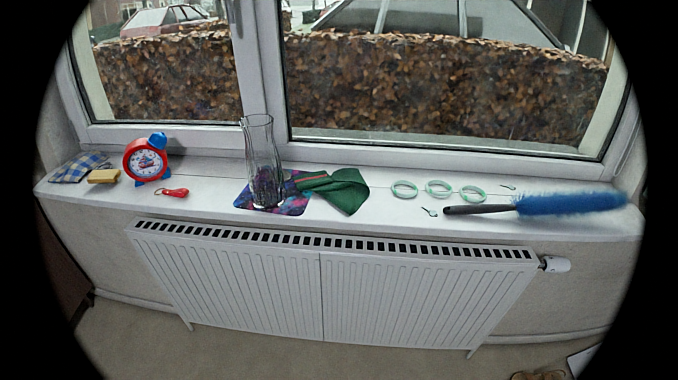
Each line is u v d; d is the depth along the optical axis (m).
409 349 1.133
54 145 0.721
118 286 1.173
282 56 0.644
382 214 0.606
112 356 1.013
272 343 1.147
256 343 1.143
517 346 1.118
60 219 0.928
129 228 0.743
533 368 1.026
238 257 0.745
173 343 1.111
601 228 0.566
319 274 0.754
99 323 1.134
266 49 0.615
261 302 0.875
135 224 0.758
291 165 0.773
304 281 0.786
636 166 0.618
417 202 0.644
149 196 0.643
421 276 0.726
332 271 0.746
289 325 0.960
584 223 0.582
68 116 0.759
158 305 1.198
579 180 0.736
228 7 0.498
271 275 0.778
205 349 1.104
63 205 0.873
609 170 0.705
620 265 0.803
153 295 1.169
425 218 0.598
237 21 0.563
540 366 1.028
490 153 0.743
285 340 1.160
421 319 0.854
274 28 0.587
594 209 0.551
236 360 1.076
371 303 0.818
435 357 1.101
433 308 0.810
